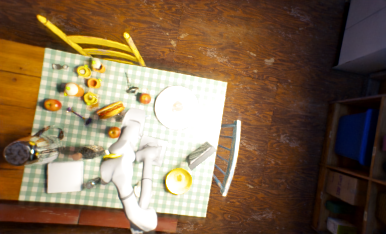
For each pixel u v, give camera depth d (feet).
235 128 2.968
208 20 5.658
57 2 5.193
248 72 5.817
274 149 5.943
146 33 5.460
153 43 5.485
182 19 5.571
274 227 5.975
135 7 5.417
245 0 5.780
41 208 3.843
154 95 3.098
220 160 5.751
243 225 5.859
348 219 5.889
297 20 5.977
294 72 5.988
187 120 3.109
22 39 5.111
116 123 3.036
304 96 6.037
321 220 5.791
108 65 3.011
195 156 2.689
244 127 5.823
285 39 5.941
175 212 3.159
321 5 6.058
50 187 2.858
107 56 5.347
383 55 4.935
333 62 6.133
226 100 5.750
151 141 3.073
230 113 5.768
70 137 2.960
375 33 4.888
